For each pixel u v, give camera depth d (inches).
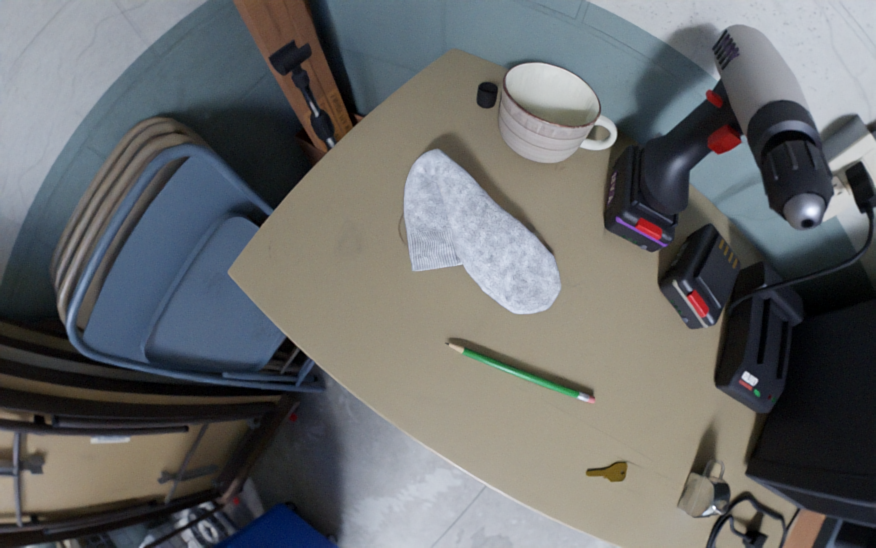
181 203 14.47
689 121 7.12
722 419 8.92
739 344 8.77
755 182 9.10
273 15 12.73
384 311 10.77
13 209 5.36
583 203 11.98
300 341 10.46
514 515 36.53
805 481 3.92
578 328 10.47
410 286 11.03
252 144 23.81
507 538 35.24
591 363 10.08
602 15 8.67
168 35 10.36
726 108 5.06
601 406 9.59
